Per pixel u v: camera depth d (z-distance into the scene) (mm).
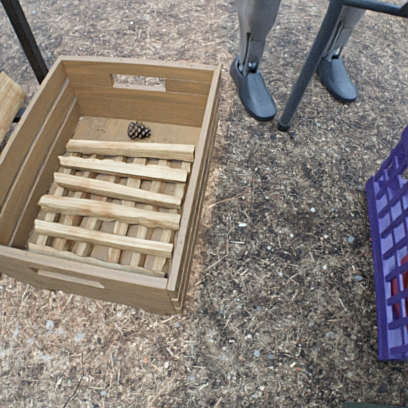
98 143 644
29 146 555
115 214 564
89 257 530
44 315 565
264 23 646
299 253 626
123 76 863
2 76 635
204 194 623
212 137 622
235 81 837
